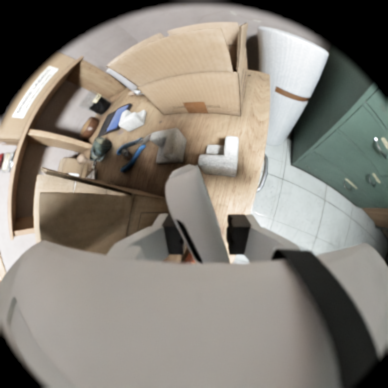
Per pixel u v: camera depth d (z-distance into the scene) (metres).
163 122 0.239
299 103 0.296
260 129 0.190
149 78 0.098
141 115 0.236
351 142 0.184
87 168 0.333
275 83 0.247
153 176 0.256
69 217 0.062
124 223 0.138
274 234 0.052
